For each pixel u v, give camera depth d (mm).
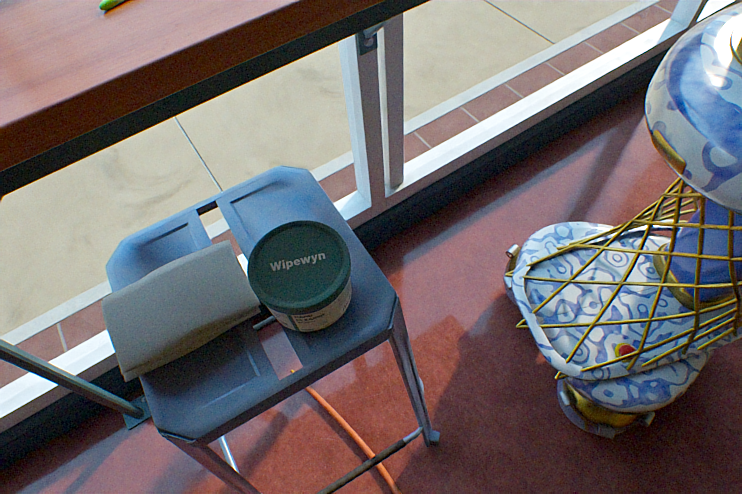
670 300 1058
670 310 1045
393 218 1434
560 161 1639
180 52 343
